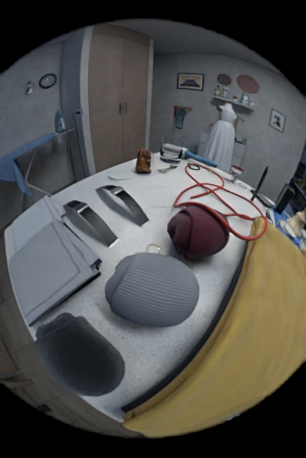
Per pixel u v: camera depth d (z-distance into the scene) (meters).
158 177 0.325
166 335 0.108
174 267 0.104
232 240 0.196
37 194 1.402
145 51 0.512
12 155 0.585
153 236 0.198
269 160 1.069
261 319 0.072
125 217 0.223
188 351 0.093
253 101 0.681
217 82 0.810
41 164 1.232
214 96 0.951
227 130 0.745
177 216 0.163
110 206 0.241
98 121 1.001
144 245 0.187
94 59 0.402
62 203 0.248
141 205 0.245
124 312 0.090
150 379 0.071
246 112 0.889
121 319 0.120
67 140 1.281
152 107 1.787
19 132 0.736
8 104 0.354
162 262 0.106
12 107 0.431
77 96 0.695
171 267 0.103
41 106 0.728
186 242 0.141
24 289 0.103
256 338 0.060
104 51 0.352
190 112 1.467
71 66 0.417
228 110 0.622
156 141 2.259
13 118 0.548
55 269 0.129
